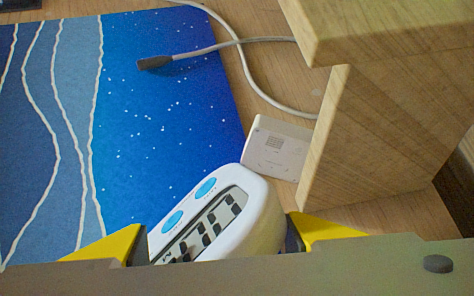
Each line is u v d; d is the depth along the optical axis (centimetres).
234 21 46.6
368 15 21.1
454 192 41.7
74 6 46.7
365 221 34.0
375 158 29.7
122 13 45.9
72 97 39.1
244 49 44.3
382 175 32.0
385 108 25.4
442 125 28.4
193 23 45.6
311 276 9.8
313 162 29.0
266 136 32.4
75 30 44.1
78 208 33.0
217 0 48.5
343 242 12.5
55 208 32.9
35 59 41.5
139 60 40.9
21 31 43.6
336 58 21.1
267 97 40.1
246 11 47.6
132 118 38.1
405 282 9.3
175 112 38.7
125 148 36.3
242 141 37.2
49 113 37.9
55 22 44.6
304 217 16.1
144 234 16.1
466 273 9.5
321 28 20.4
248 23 46.5
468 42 22.5
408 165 31.7
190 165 35.6
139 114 38.4
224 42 43.4
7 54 41.7
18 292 9.8
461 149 39.8
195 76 41.3
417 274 9.6
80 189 33.9
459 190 41.0
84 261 12.3
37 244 31.2
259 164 34.9
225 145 36.9
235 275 10.0
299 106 40.3
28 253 30.8
